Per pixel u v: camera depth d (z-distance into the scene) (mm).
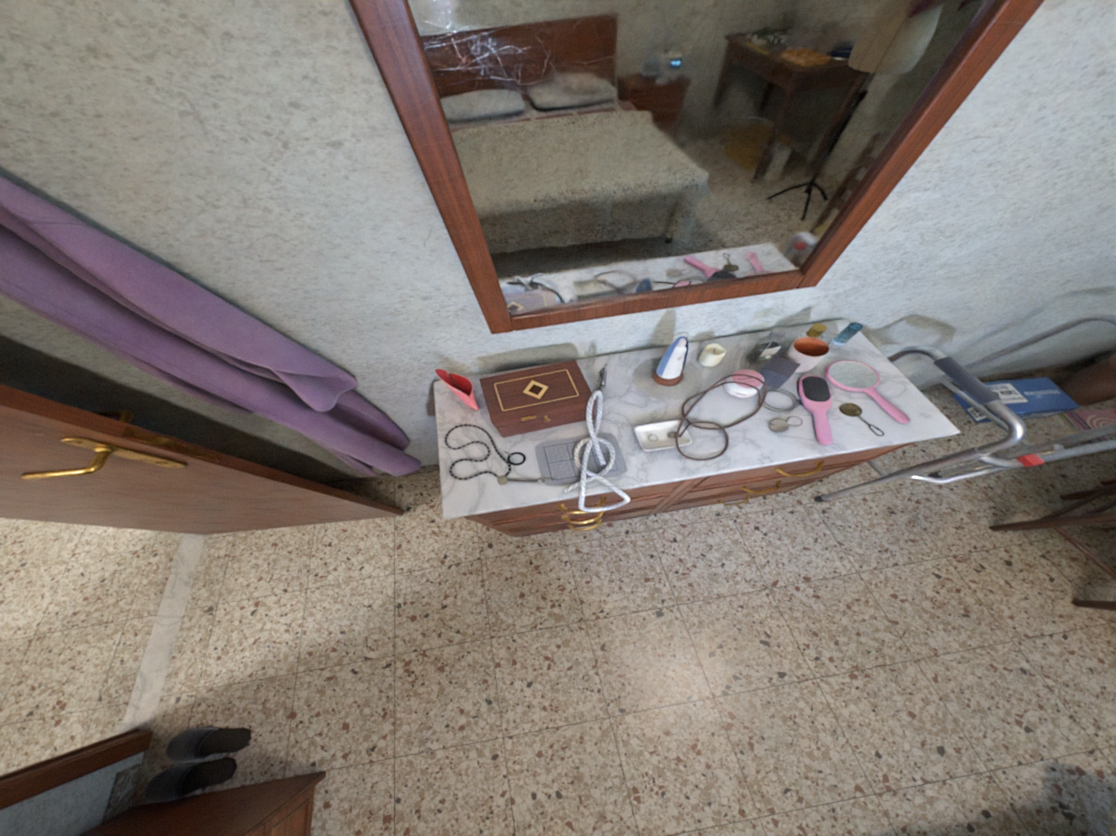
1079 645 1215
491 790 1103
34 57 353
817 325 883
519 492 792
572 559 1450
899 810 1035
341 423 919
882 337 1189
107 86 378
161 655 1347
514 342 897
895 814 1031
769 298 897
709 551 1438
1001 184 685
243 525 1456
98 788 1077
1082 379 1618
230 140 437
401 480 1679
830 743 1118
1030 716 1127
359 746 1176
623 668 1249
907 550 1401
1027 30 463
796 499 1531
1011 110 556
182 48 362
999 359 1554
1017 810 1023
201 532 1514
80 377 768
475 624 1346
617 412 890
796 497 1536
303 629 1368
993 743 1099
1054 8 446
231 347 595
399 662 1294
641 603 1353
